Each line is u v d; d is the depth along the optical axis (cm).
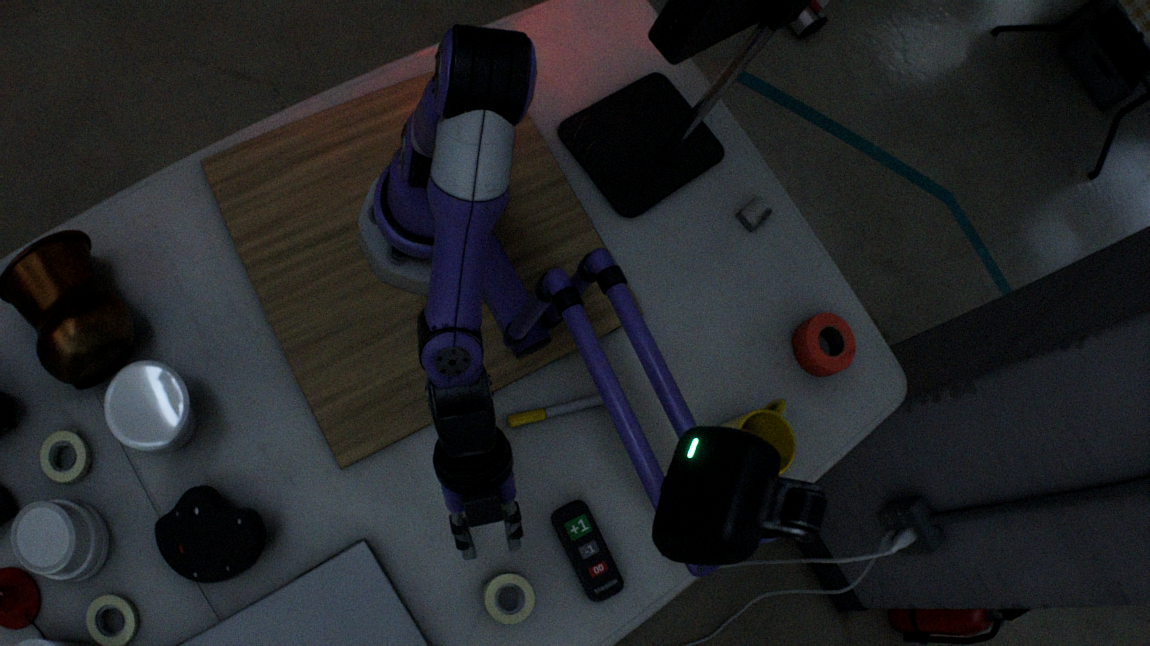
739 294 103.9
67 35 161.0
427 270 87.1
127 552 75.2
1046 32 266.3
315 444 84.2
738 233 106.5
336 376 85.7
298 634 76.3
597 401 93.2
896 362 108.6
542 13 107.8
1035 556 113.6
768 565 174.1
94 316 70.9
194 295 84.5
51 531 65.6
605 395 61.9
